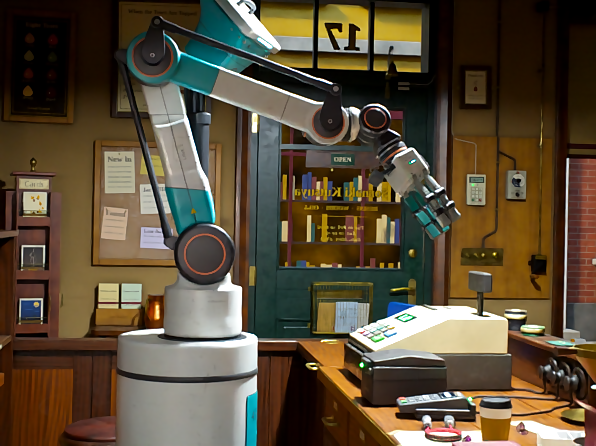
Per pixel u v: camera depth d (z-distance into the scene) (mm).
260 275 4974
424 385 2376
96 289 4826
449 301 5065
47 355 3522
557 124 5119
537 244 5108
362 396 2502
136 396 1887
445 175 5037
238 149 4895
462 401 2224
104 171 4818
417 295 5083
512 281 5090
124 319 4770
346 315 4950
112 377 3554
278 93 1987
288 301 4994
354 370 2745
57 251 4441
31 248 4383
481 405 1911
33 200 4384
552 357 2583
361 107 5046
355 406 2399
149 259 4848
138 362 1885
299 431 3645
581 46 5330
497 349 2625
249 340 1953
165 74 1948
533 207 5105
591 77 5330
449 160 5040
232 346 1898
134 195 4838
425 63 5147
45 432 3523
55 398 3527
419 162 1979
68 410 3534
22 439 3512
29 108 4773
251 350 1950
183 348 1859
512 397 2521
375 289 5054
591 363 1440
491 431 1897
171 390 1859
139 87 4843
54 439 3527
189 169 1960
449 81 5038
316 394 3654
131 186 4835
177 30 1919
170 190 1951
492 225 5075
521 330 2835
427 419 2140
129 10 4836
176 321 1935
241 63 2179
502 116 5102
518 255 5094
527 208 5100
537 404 2439
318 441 3655
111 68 4835
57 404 3528
